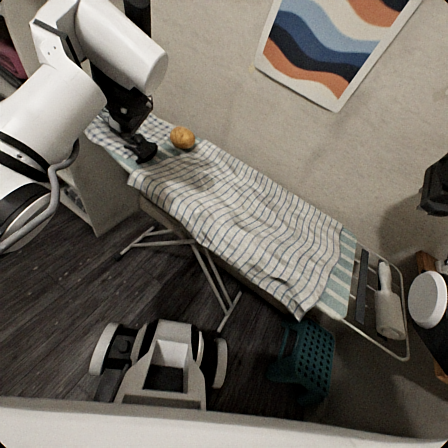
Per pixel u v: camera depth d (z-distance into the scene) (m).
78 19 0.248
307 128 0.644
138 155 0.615
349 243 0.661
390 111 0.523
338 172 0.672
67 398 0.876
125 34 0.256
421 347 0.774
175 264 1.360
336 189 0.709
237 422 0.060
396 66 0.475
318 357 1.019
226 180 0.685
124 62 0.267
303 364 0.981
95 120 0.688
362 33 0.470
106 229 1.353
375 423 0.760
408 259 0.721
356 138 0.592
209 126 0.830
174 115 0.891
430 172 0.432
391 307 0.500
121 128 0.440
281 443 0.056
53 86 0.227
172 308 1.190
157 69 0.285
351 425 0.832
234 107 0.729
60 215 1.351
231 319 1.242
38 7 0.551
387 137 0.555
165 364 0.510
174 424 0.054
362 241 0.772
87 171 0.966
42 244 1.214
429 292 0.267
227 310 1.268
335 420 0.905
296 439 0.058
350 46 0.491
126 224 1.441
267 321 1.293
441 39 0.423
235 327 1.220
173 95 0.833
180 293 1.254
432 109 0.486
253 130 0.742
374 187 0.643
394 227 0.682
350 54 0.499
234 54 0.631
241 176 0.721
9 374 0.875
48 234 1.257
